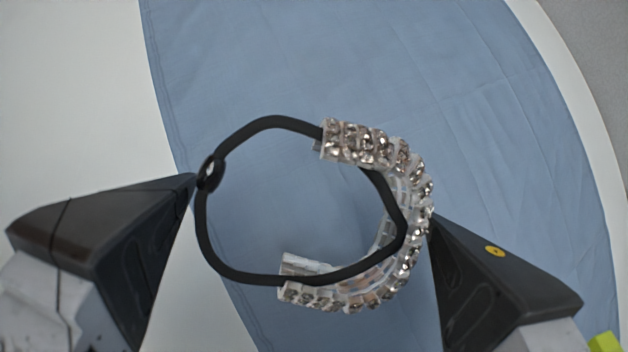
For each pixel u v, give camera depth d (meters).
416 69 0.181
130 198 0.061
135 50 0.158
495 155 0.180
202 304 0.140
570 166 0.194
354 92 0.172
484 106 0.185
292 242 0.152
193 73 0.160
